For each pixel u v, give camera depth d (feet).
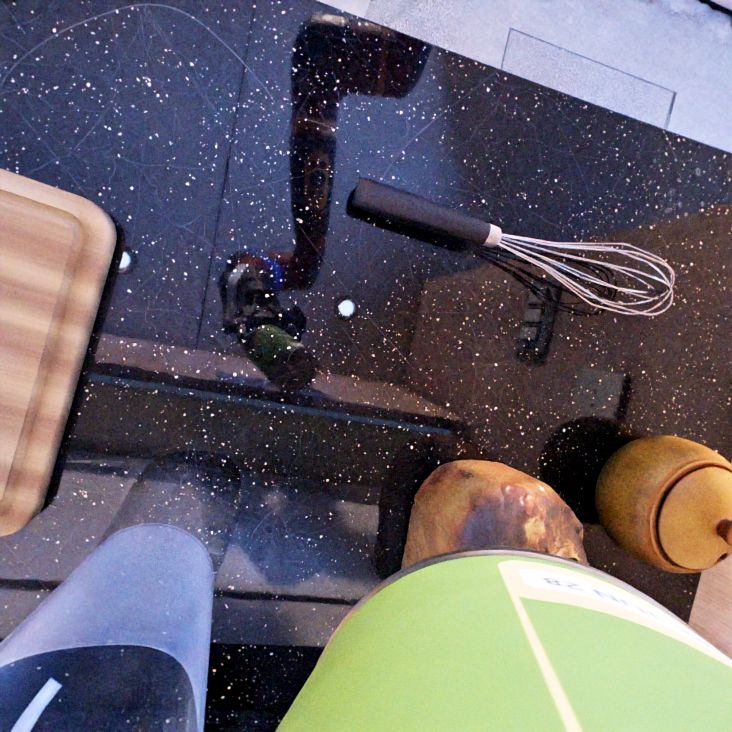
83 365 0.954
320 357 1.057
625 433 1.264
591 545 1.287
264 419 1.048
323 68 0.981
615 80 4.299
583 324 1.193
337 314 1.053
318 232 1.021
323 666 0.168
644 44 4.320
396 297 1.078
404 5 3.817
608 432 1.252
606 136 1.141
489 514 0.900
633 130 1.154
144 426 0.994
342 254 1.039
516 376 1.170
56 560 0.990
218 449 1.034
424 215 0.982
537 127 1.100
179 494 1.028
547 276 1.154
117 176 0.924
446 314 1.109
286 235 1.008
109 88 0.902
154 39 0.908
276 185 0.990
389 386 1.101
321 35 0.972
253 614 1.100
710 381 1.303
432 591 0.177
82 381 0.957
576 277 1.172
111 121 0.910
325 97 0.989
